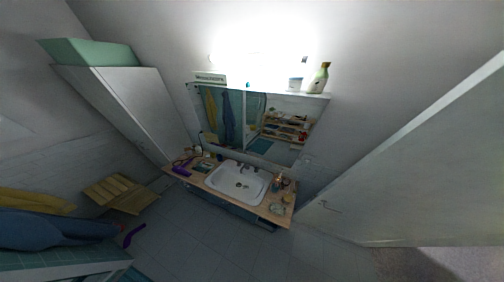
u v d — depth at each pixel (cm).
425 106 45.6
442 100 32.4
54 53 73.0
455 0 30.5
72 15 84.3
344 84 50.9
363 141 64.1
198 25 57.9
